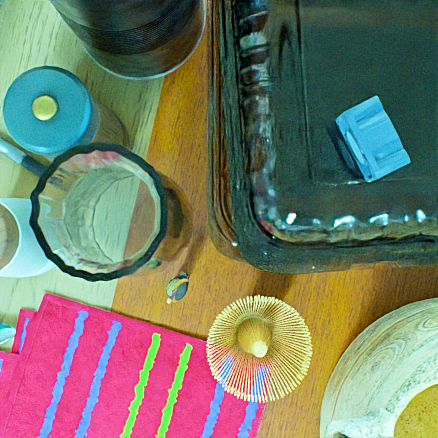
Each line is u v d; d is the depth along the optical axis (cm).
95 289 55.2
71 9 40.3
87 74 55.7
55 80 40.3
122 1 38.3
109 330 54.4
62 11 42.3
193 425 53.8
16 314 55.1
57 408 54.0
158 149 55.4
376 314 55.0
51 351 54.2
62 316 54.6
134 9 40.0
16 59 55.8
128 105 55.7
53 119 40.2
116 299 55.0
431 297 55.0
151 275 55.1
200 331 54.9
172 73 55.6
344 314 55.0
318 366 54.8
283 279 55.1
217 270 55.1
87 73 55.7
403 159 38.2
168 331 54.6
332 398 51.5
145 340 54.4
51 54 55.8
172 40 48.8
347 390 49.0
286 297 55.0
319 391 54.8
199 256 55.1
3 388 54.5
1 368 54.5
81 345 54.3
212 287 55.0
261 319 51.3
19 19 55.9
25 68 55.8
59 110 40.3
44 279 55.2
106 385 53.9
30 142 40.2
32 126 40.2
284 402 54.7
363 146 38.3
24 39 55.8
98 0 37.7
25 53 55.8
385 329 50.9
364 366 48.5
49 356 54.1
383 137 38.2
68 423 53.9
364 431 38.8
